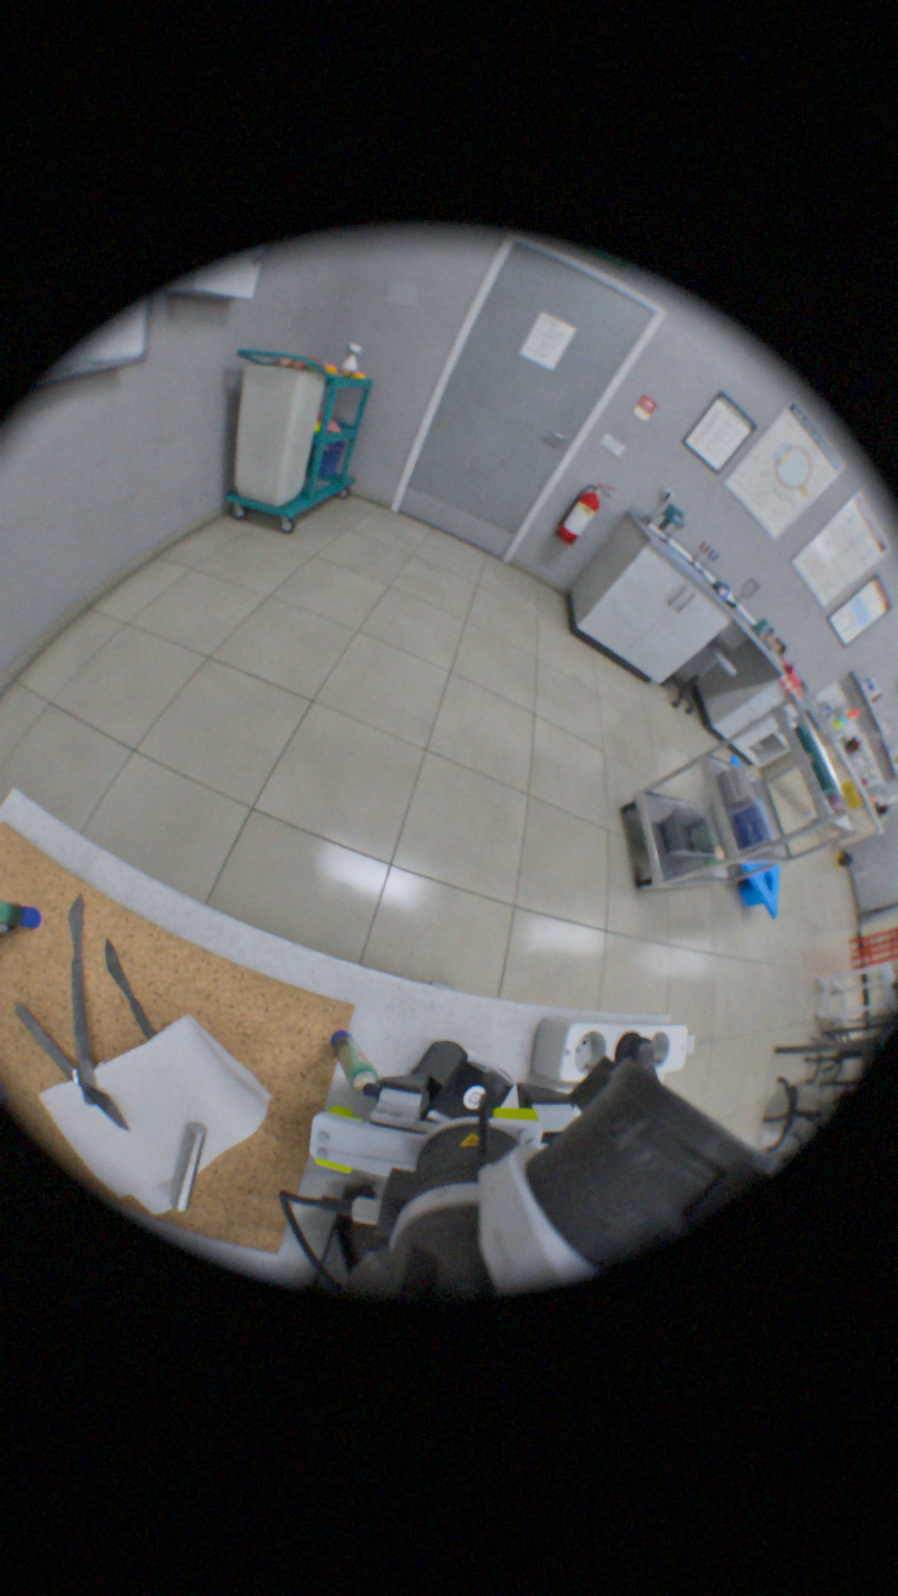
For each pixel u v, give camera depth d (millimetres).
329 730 1204
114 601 1118
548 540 2202
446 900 1057
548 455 1709
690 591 1625
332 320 1141
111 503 883
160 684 1045
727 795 1084
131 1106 110
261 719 1130
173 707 1028
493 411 1560
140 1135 102
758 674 1975
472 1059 187
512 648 1842
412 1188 78
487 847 1198
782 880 1973
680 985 1179
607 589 1842
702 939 1352
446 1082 176
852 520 1034
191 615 1227
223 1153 134
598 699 1930
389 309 1078
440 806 1213
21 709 781
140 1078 123
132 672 1021
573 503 1847
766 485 1251
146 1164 92
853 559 1216
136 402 665
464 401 1542
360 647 1447
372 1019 227
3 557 554
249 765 1041
